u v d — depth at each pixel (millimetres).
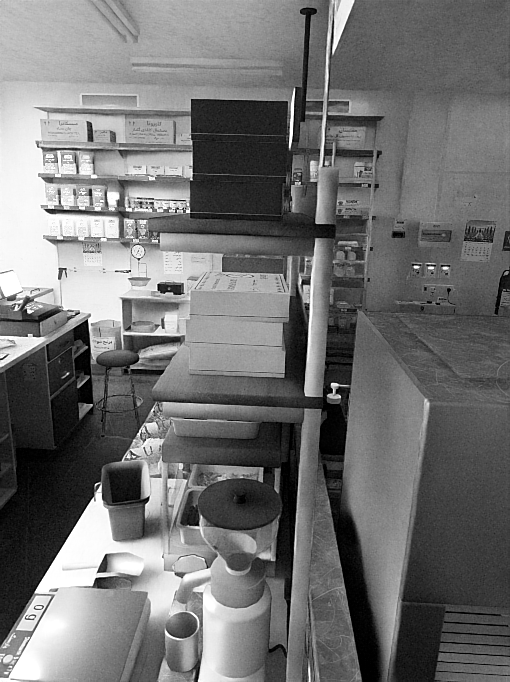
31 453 3558
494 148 4842
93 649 946
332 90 4766
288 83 4589
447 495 590
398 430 679
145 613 1058
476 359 695
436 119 4795
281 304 733
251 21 3046
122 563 1238
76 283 5358
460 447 573
